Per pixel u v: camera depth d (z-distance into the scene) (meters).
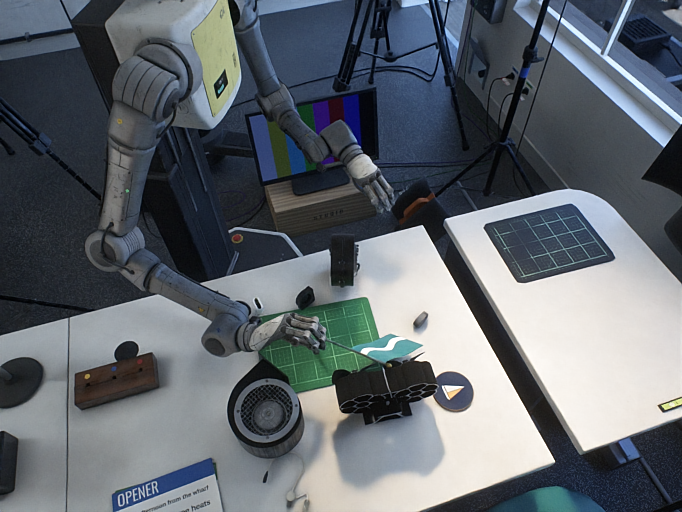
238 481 1.036
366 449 1.069
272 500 1.013
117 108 0.963
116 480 1.044
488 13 2.585
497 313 1.282
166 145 1.358
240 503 1.011
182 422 1.114
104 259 1.121
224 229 1.866
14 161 2.803
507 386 1.145
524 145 2.684
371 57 3.347
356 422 1.104
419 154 2.752
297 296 1.254
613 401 1.119
